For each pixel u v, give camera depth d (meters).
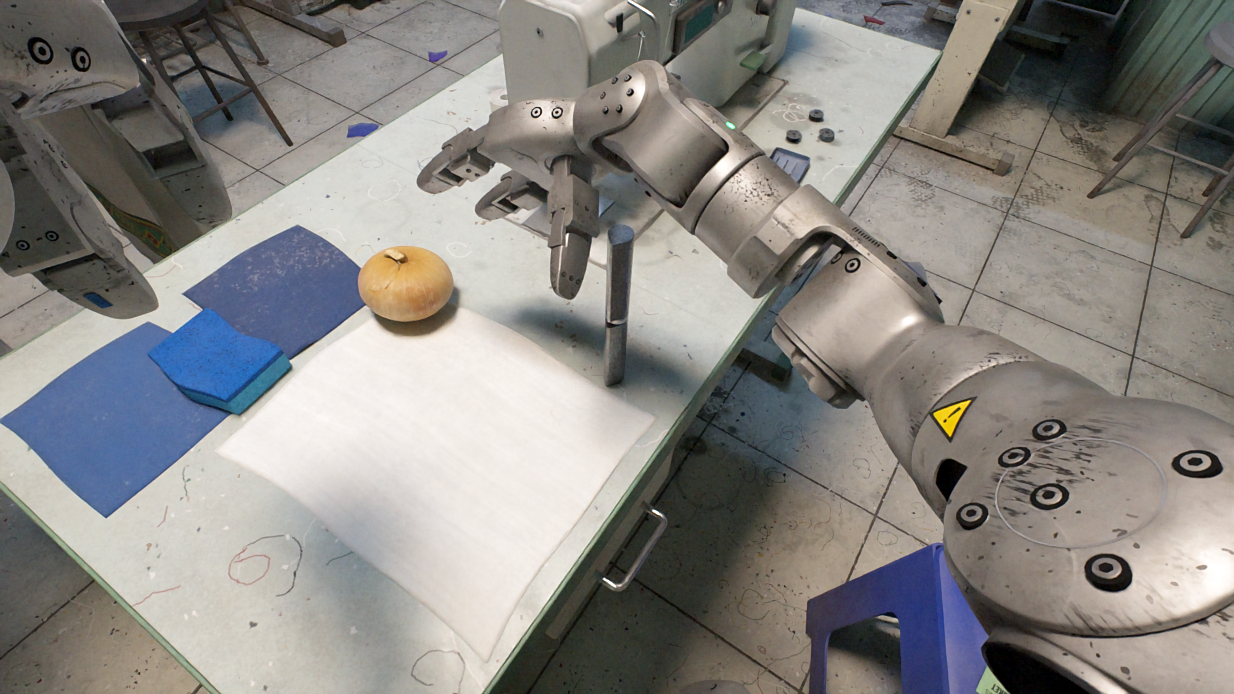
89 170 0.921
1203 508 0.134
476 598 0.473
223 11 2.563
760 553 1.278
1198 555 0.129
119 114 0.276
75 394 0.569
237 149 2.025
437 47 2.461
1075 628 0.136
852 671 1.151
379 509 0.513
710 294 0.671
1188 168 2.134
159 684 1.103
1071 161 2.139
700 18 0.675
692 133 0.337
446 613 0.466
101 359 0.593
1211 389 1.572
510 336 0.627
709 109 0.347
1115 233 1.920
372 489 0.523
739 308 0.661
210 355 0.566
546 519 0.512
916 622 0.823
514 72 0.606
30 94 0.222
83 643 1.139
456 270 0.680
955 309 1.707
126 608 0.462
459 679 0.440
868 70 0.968
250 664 0.442
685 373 0.607
